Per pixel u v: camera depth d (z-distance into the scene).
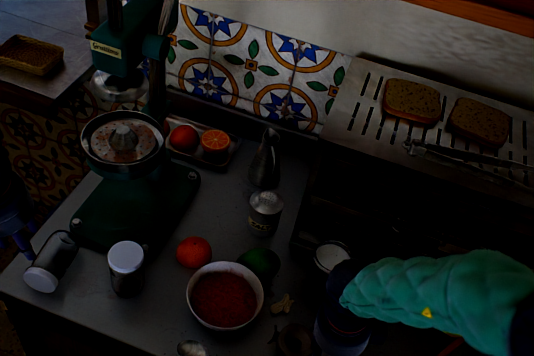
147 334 0.931
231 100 1.292
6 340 1.787
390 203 0.957
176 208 1.110
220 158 1.257
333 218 1.136
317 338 0.783
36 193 1.881
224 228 1.118
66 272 0.994
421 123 0.936
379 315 0.587
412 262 0.544
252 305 0.967
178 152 1.234
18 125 1.650
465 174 0.858
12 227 0.699
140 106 1.412
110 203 1.095
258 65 1.197
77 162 1.674
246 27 1.141
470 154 0.863
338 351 0.757
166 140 1.275
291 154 1.306
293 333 0.925
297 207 1.187
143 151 0.928
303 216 1.018
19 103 1.153
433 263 0.510
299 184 1.238
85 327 0.929
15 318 1.040
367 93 0.978
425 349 0.985
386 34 1.045
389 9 1.010
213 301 0.961
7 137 1.712
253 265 0.985
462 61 1.029
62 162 1.702
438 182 0.849
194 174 1.172
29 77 1.183
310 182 0.951
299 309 1.007
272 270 0.983
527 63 0.989
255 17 1.118
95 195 1.104
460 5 0.749
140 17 0.807
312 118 1.245
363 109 0.942
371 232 1.123
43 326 1.018
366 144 0.876
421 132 0.918
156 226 1.070
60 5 1.405
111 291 0.980
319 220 1.048
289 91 1.215
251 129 1.297
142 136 0.954
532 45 0.965
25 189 0.697
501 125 0.943
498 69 1.016
